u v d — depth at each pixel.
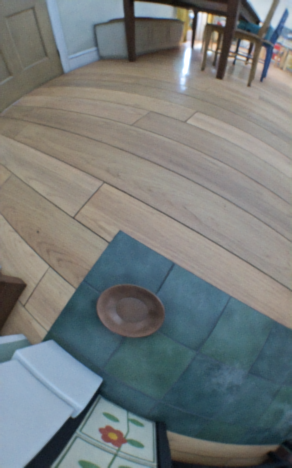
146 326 0.325
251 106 0.700
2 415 0.067
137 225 0.431
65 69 0.964
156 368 0.302
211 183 0.478
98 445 0.118
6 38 0.335
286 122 0.671
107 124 0.594
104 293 0.333
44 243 0.415
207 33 0.593
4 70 0.554
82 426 0.149
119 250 0.402
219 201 0.455
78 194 0.468
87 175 0.493
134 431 0.187
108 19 0.751
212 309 0.349
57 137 0.580
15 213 0.452
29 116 0.694
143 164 0.504
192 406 0.259
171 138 0.553
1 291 0.281
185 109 0.637
